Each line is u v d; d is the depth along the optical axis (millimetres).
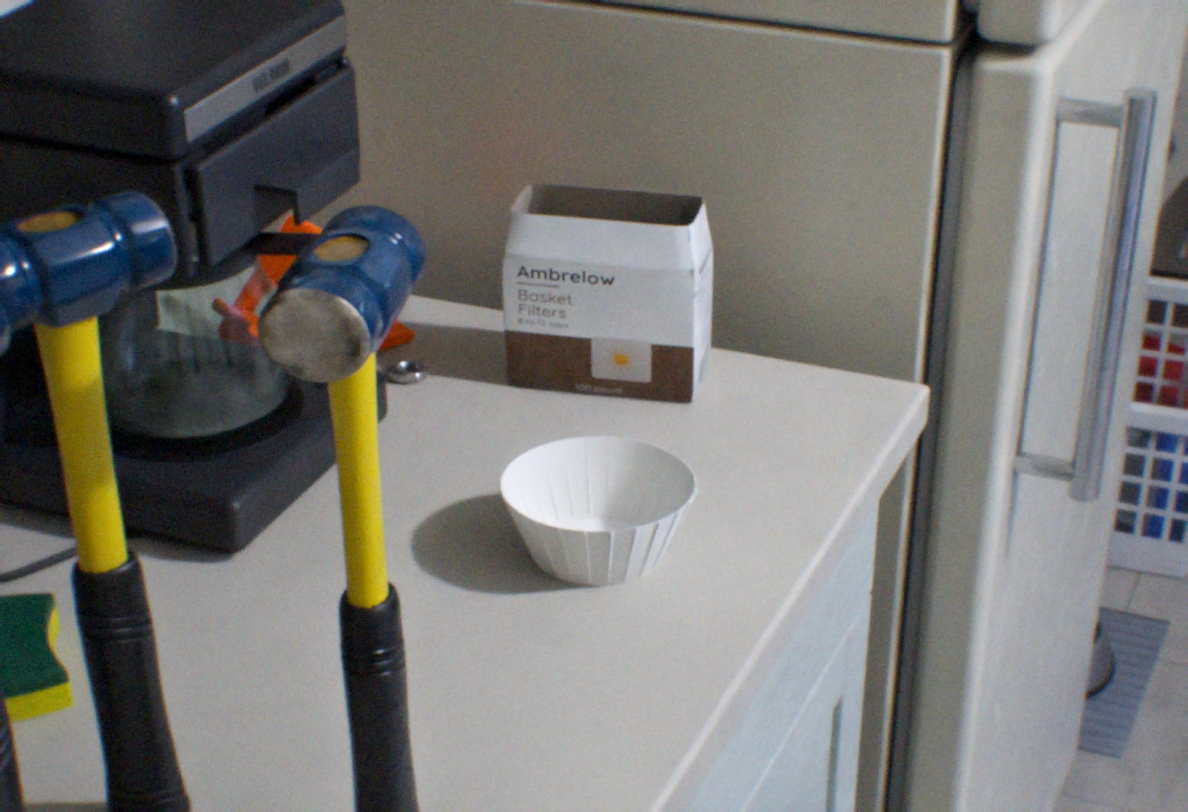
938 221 1503
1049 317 1618
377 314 853
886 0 1425
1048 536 1864
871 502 1385
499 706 1164
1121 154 1455
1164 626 2728
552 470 1315
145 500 1284
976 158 1458
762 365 1503
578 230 1405
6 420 1325
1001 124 1439
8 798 936
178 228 1168
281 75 1221
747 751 1347
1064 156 1527
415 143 1622
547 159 1586
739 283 1578
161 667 1196
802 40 1462
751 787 1376
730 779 1323
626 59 1519
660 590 1260
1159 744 2525
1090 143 1619
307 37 1239
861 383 1479
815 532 1314
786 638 1256
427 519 1329
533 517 1306
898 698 1734
